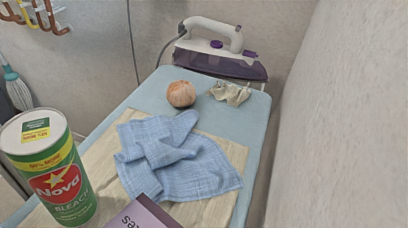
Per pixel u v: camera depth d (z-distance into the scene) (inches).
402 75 5.58
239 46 25.44
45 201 10.77
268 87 32.32
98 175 15.68
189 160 17.38
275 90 32.25
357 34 9.60
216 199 15.40
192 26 25.88
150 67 37.08
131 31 31.04
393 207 4.55
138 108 20.98
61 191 10.47
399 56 5.95
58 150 9.23
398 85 5.61
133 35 34.44
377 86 6.68
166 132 18.35
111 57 38.50
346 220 6.01
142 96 22.27
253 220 20.77
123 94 43.08
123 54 37.28
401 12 6.64
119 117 19.85
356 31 9.82
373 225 4.91
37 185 9.73
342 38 11.71
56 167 9.51
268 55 29.55
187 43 26.53
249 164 17.84
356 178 6.29
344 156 7.55
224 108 22.36
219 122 20.85
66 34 38.67
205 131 19.83
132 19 32.84
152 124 19.13
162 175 15.79
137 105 21.26
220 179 15.96
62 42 40.13
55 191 10.27
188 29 26.27
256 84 32.65
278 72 30.50
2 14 36.95
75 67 42.95
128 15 29.75
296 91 20.72
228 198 15.55
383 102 6.09
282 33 27.36
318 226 7.60
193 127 20.02
